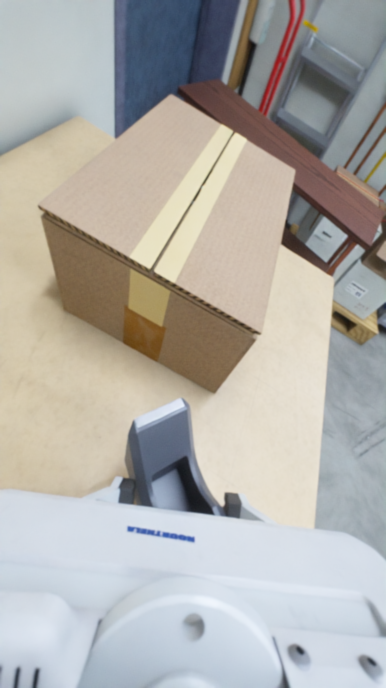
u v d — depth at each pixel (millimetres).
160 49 962
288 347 399
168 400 304
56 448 250
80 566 89
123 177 259
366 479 1384
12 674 54
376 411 1623
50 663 56
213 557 100
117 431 273
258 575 96
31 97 420
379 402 1665
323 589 95
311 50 1454
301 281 484
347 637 78
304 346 410
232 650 66
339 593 95
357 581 101
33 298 311
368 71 1388
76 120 501
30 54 391
